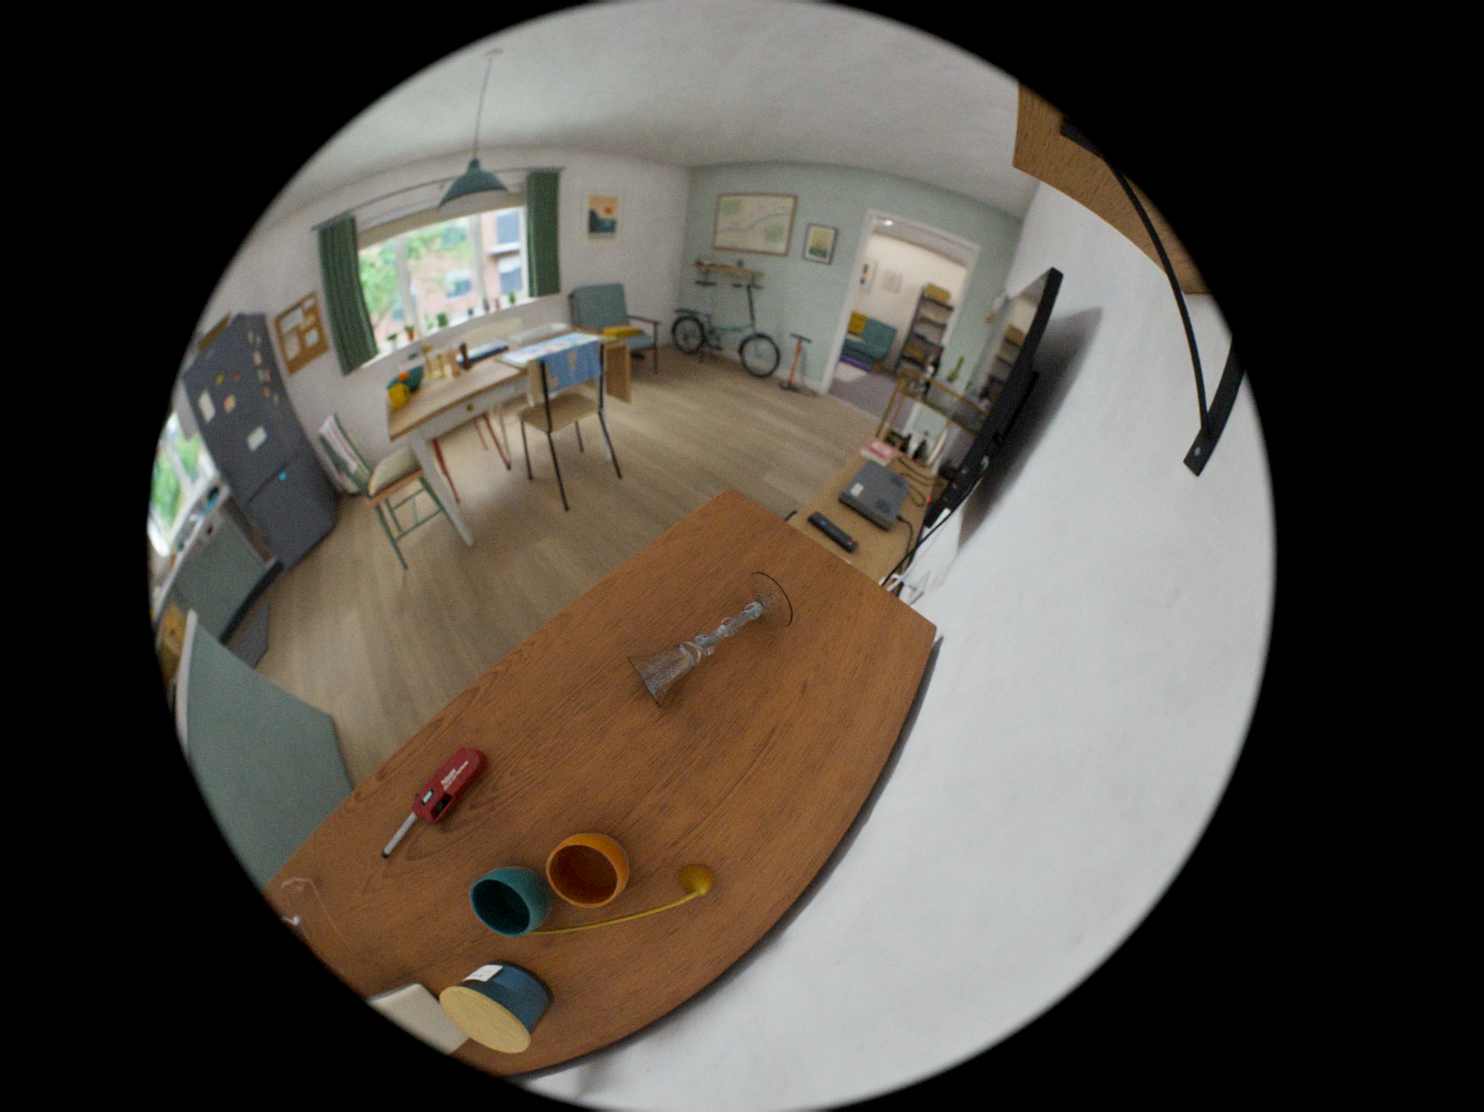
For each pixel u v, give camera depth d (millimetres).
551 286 2058
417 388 1035
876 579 869
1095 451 164
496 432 2085
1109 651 90
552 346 1294
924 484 1252
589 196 1629
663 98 530
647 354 3437
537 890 145
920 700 344
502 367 1121
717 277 2905
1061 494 225
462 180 373
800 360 3032
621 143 1167
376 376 1369
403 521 1423
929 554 779
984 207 832
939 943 53
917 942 65
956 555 545
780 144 1132
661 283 3046
